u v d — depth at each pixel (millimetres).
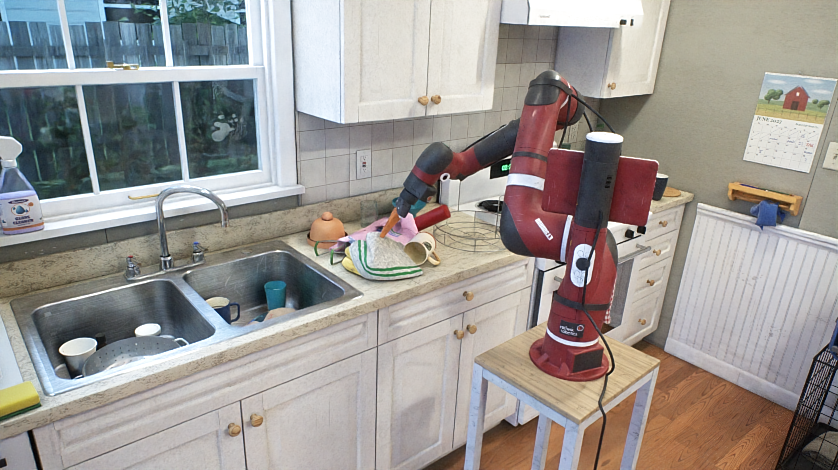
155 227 1861
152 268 1813
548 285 2275
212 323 1544
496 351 1580
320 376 1710
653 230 2840
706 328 3040
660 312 3223
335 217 2287
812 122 2483
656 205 2724
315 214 2221
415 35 1908
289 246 2058
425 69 1977
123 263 1812
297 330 1562
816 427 2640
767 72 2574
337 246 2005
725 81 2719
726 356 2989
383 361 1867
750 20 2585
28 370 1320
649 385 1580
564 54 2828
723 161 2802
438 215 2118
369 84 1852
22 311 1560
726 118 2750
